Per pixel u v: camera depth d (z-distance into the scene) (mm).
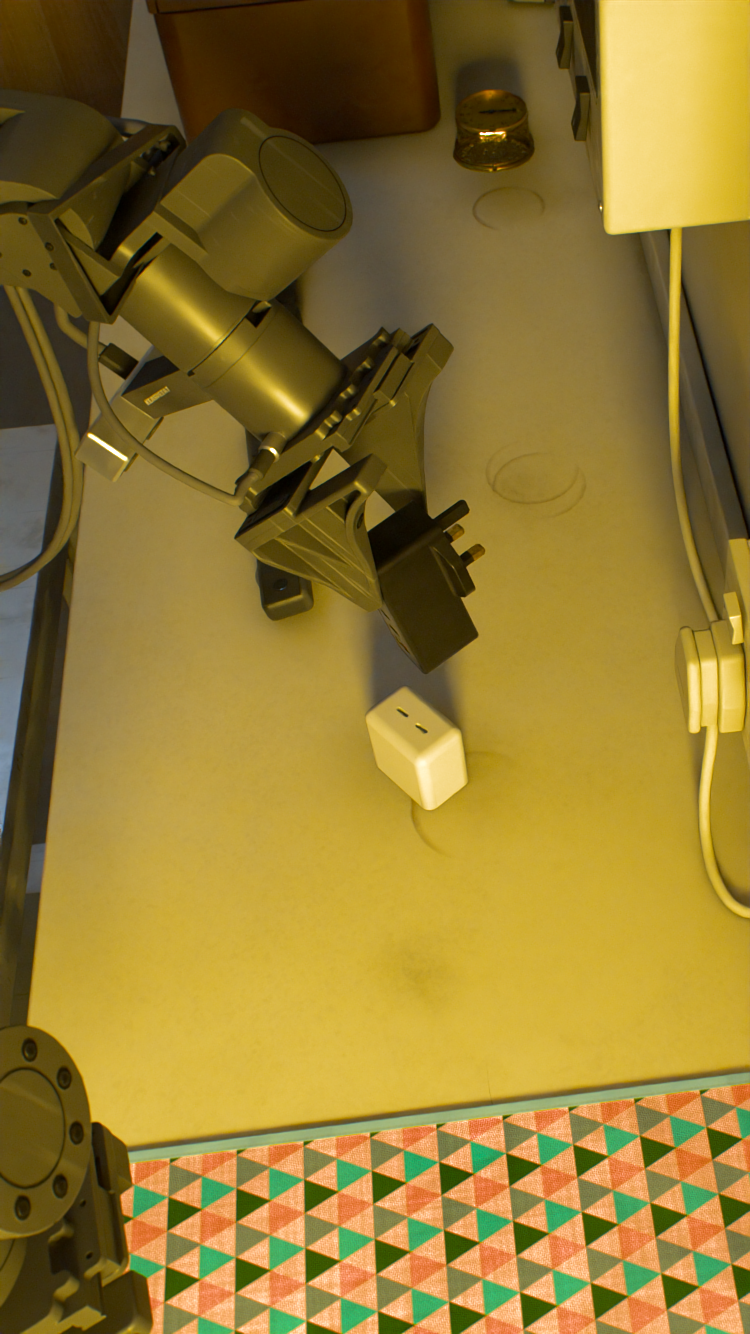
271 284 697
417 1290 725
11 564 1093
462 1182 755
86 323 2377
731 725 781
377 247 1223
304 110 1285
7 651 1043
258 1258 737
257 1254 738
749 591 745
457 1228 742
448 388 1117
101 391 727
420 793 880
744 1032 800
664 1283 722
